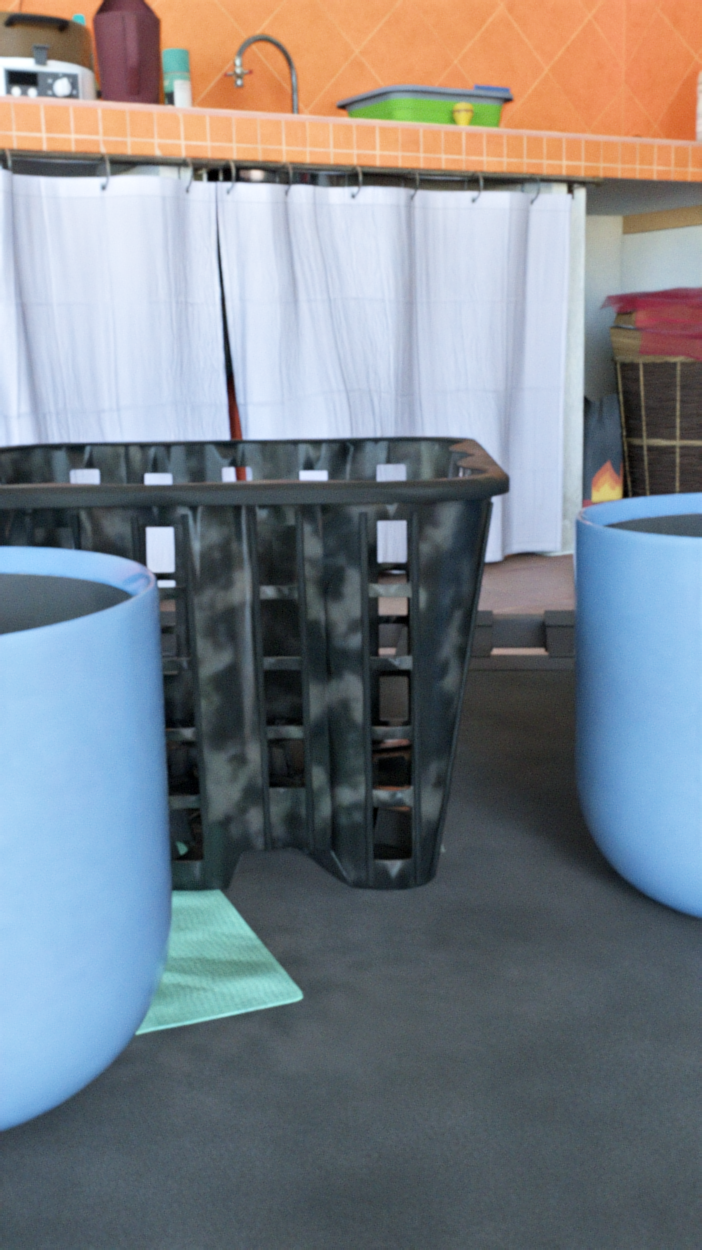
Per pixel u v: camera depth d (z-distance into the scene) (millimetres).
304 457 761
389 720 783
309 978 498
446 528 523
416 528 517
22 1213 366
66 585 465
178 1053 447
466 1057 440
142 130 2398
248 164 2470
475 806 677
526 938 526
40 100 2301
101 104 2354
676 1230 352
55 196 2329
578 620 541
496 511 2858
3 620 479
